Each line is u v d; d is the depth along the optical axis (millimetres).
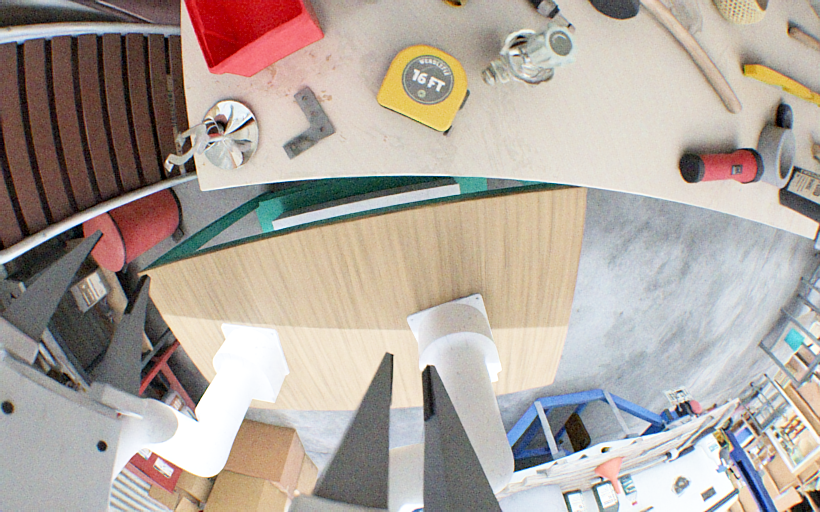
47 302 76
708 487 582
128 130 436
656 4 121
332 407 614
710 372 1576
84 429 74
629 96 211
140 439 261
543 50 135
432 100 218
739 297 1120
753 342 1363
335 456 79
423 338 418
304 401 613
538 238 376
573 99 229
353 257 414
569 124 243
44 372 827
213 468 300
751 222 835
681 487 682
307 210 898
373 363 523
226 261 434
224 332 514
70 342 1062
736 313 1197
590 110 231
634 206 971
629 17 144
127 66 386
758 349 1424
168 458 277
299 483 2019
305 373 557
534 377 525
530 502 727
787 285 962
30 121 217
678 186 249
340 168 293
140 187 506
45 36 168
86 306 952
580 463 691
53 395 64
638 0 119
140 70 407
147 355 1301
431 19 208
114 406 98
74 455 63
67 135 303
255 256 425
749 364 1560
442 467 88
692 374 1572
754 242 889
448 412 114
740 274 1028
